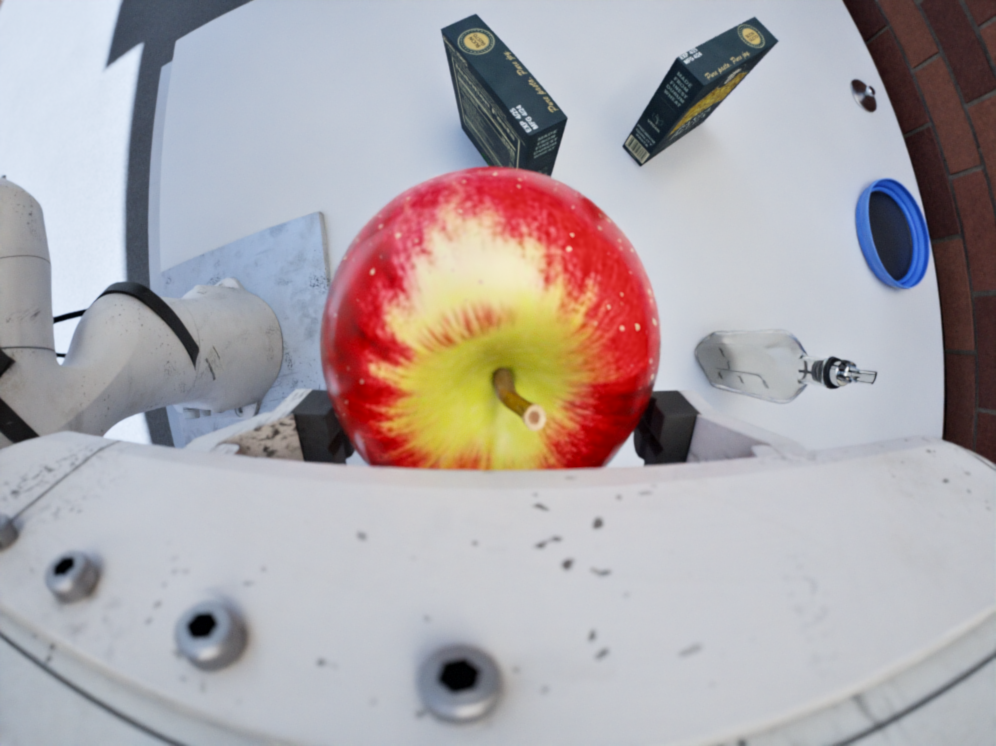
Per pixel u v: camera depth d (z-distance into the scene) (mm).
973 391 394
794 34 401
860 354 441
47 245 166
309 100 450
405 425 69
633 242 449
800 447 64
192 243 473
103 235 1218
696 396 93
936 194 398
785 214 433
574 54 430
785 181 429
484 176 66
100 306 234
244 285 460
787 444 66
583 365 69
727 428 76
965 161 317
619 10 419
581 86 435
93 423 195
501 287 56
